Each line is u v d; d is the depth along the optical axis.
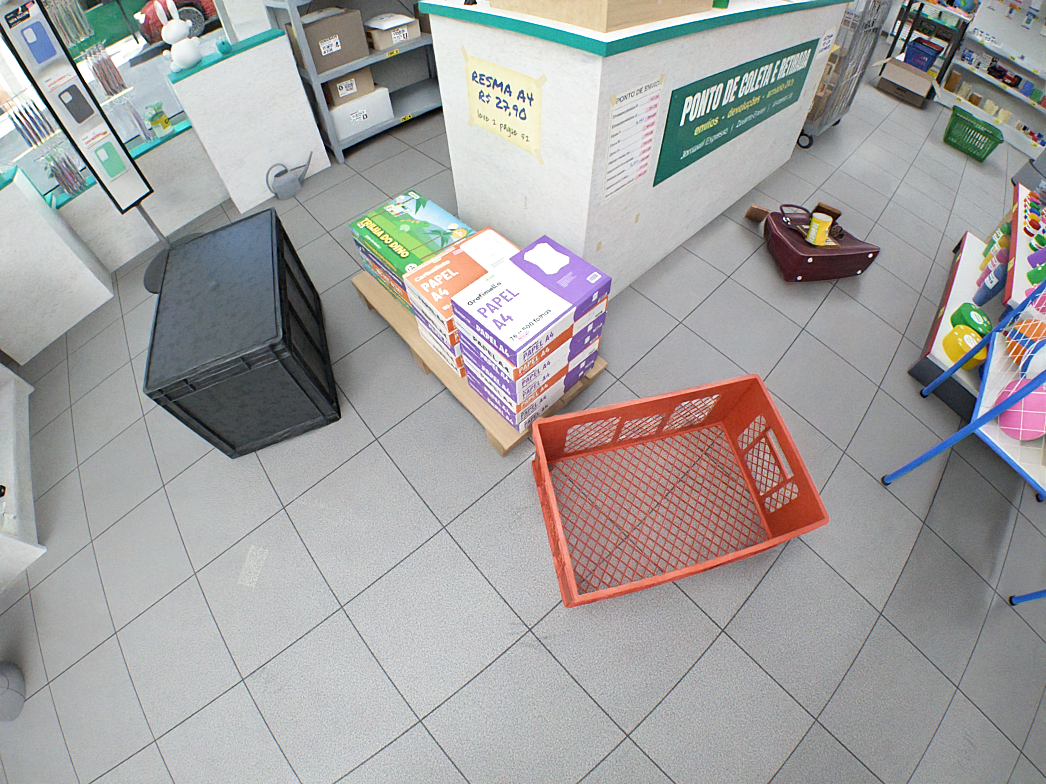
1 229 1.230
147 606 0.997
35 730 0.751
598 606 0.979
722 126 1.255
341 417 1.323
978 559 0.880
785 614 0.911
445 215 1.340
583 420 1.021
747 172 1.695
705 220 1.692
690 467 1.153
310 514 1.152
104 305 1.745
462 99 1.171
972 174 2.030
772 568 0.980
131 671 0.890
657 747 0.781
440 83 1.200
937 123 2.452
